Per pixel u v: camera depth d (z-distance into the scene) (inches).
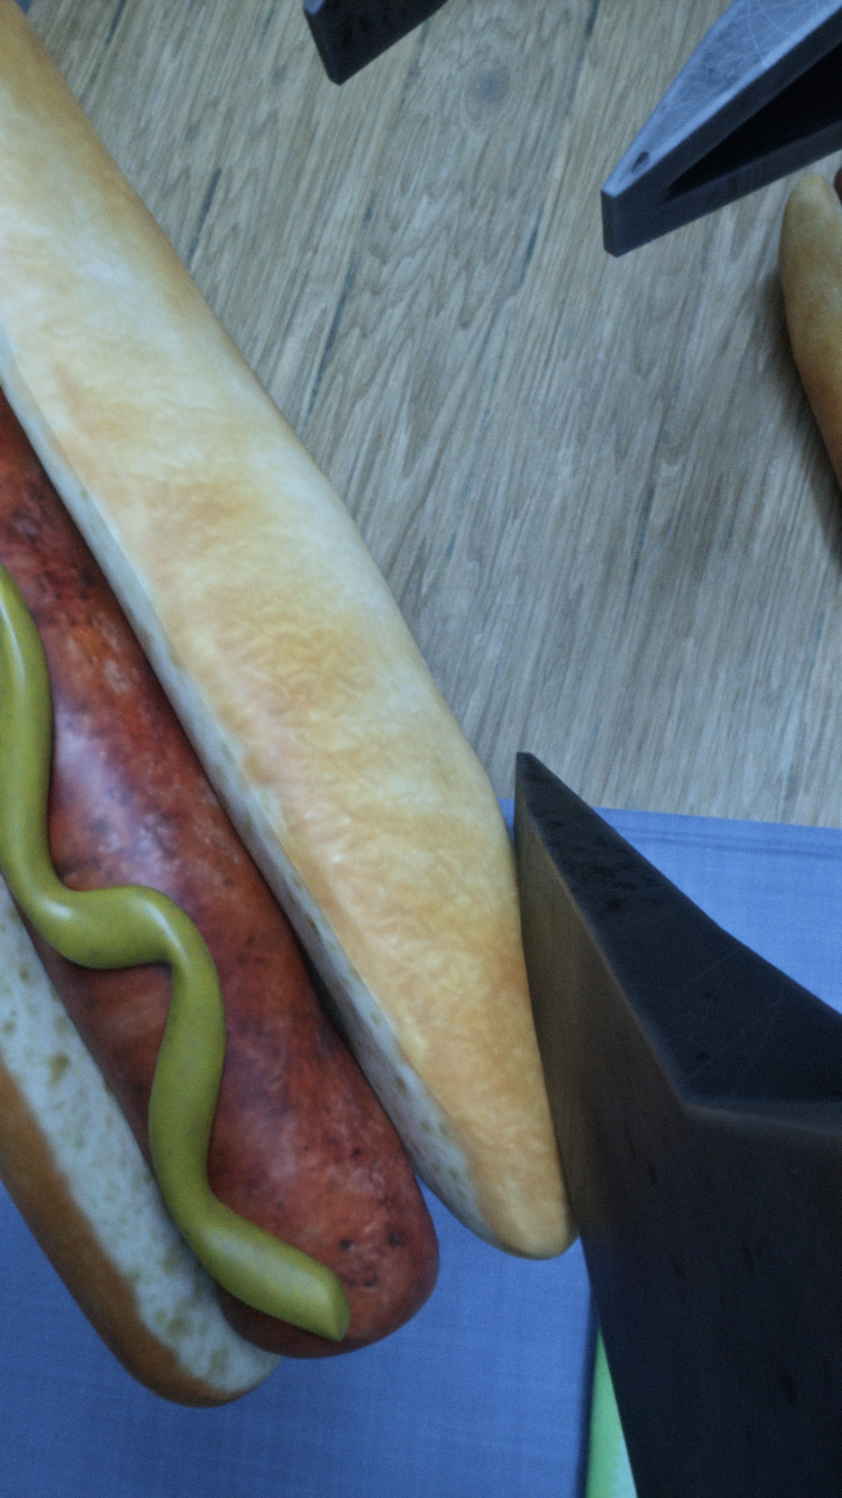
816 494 13.97
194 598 4.23
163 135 16.22
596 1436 11.23
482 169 15.51
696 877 12.97
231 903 4.42
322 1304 4.12
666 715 13.57
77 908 4.15
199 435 4.39
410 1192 4.58
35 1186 4.48
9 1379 12.62
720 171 4.41
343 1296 4.19
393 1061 4.35
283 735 4.25
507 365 14.82
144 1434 12.34
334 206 15.64
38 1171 4.45
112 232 4.52
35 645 4.14
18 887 4.13
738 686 13.55
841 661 13.48
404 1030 4.27
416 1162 4.75
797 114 4.55
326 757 4.29
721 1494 2.79
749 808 13.22
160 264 4.74
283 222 15.68
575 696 13.75
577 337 14.79
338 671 4.42
